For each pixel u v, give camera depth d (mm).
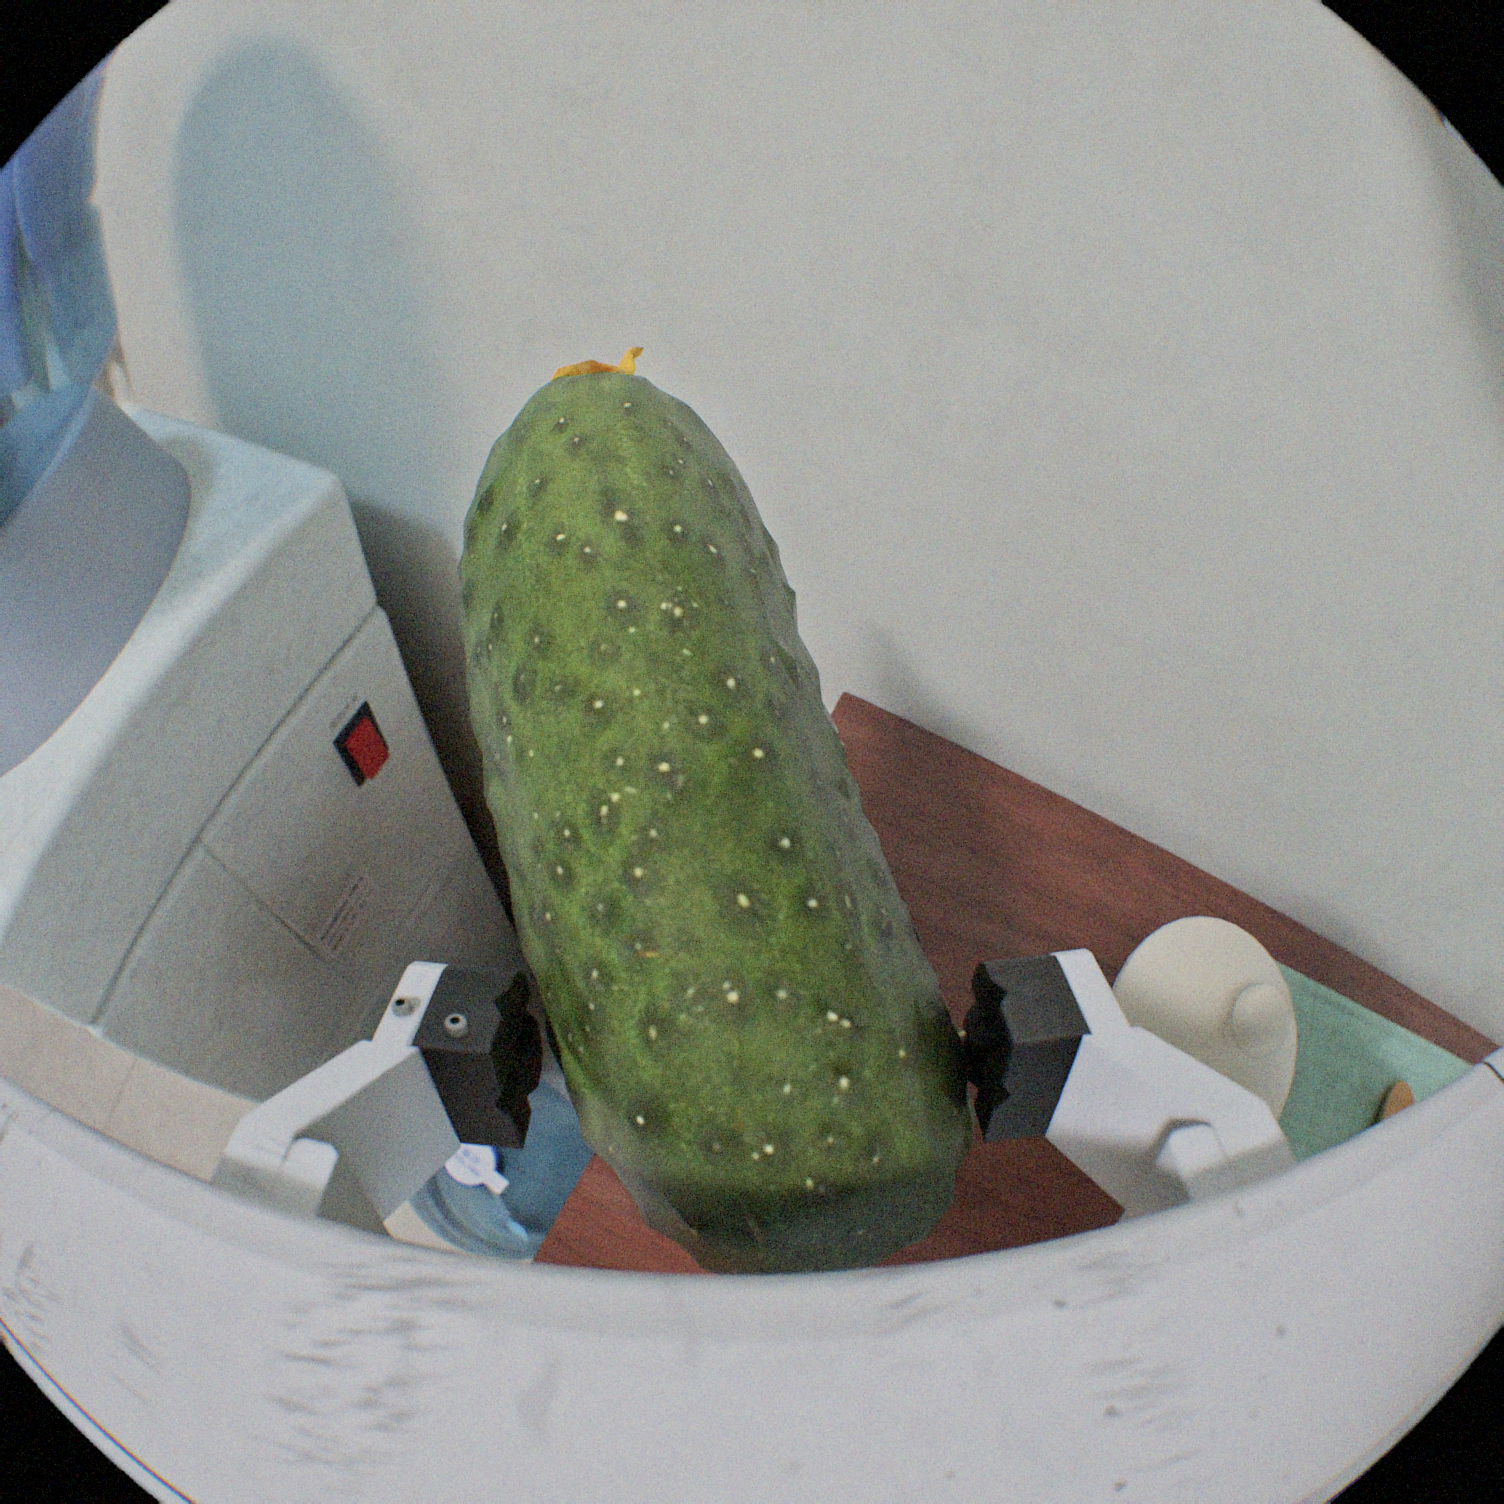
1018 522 269
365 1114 69
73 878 241
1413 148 65
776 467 301
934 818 328
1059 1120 80
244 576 302
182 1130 854
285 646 352
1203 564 239
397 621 551
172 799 303
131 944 294
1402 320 123
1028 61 128
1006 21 118
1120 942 306
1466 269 86
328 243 277
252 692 340
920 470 272
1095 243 171
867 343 239
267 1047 457
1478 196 53
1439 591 179
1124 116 129
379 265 283
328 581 365
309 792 424
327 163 233
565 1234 226
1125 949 304
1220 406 191
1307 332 151
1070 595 282
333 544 355
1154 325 183
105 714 249
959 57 137
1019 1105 81
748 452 301
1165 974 183
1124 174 146
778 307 241
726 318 253
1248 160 118
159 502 286
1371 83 53
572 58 173
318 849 455
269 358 366
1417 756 232
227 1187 52
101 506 240
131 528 263
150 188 253
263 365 373
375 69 182
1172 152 131
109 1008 281
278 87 188
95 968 265
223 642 304
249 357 372
